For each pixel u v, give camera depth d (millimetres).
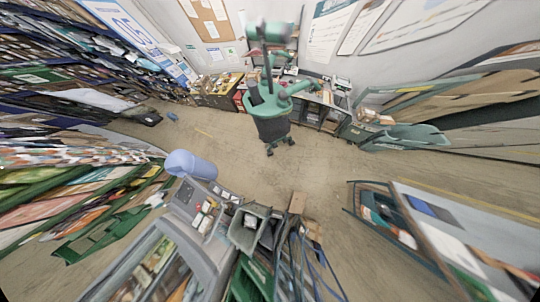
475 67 1176
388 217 1146
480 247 770
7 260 1841
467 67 1104
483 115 1229
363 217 1139
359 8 956
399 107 1152
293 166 1931
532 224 1356
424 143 1204
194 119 2812
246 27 574
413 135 1356
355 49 1106
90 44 2127
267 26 493
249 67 2088
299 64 1640
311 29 1092
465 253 756
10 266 1800
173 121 2941
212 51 1816
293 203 1482
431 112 1234
